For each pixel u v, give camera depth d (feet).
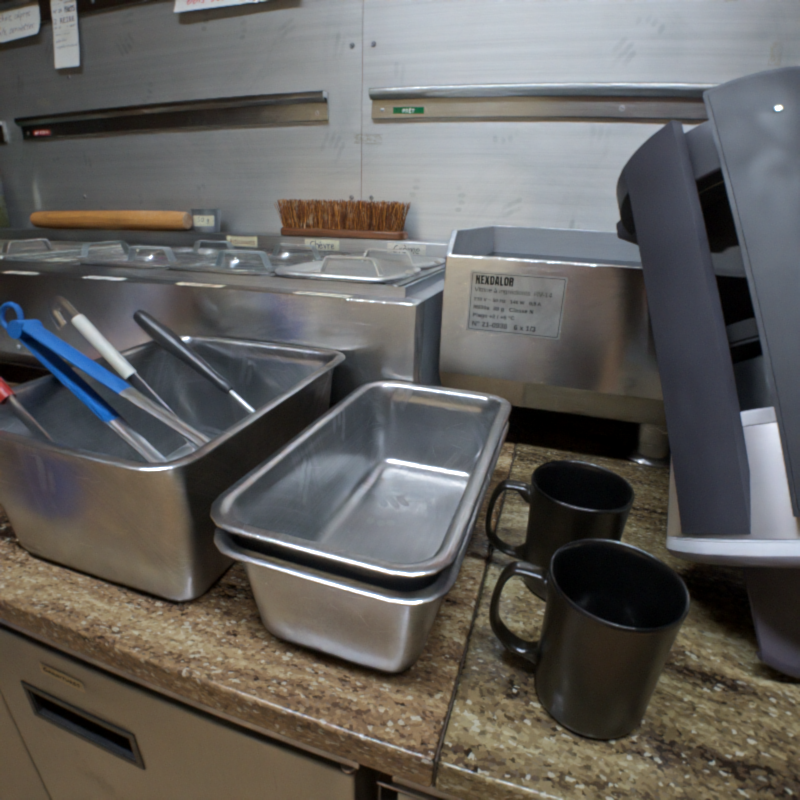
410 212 3.256
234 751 1.357
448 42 2.842
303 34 3.074
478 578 1.501
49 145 3.976
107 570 1.376
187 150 3.601
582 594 1.171
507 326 2.015
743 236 1.101
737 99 1.144
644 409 2.014
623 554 1.118
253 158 3.464
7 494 1.377
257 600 1.199
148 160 3.731
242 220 3.655
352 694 1.120
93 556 1.368
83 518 1.300
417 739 1.023
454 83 2.910
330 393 1.985
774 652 1.124
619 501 1.400
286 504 1.374
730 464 1.111
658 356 1.340
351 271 2.398
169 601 1.366
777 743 1.003
